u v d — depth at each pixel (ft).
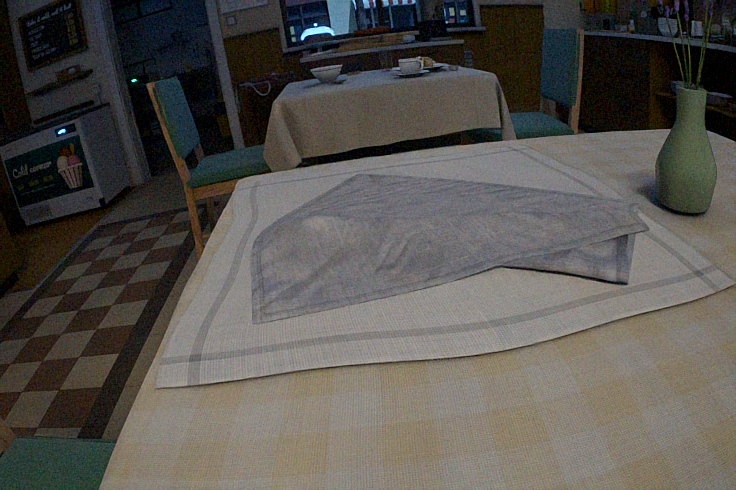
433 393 0.727
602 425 0.590
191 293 1.160
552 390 0.678
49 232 10.895
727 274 0.835
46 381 4.950
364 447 0.650
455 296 0.959
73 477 1.647
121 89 12.136
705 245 0.965
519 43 11.978
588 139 1.951
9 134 11.087
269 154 5.350
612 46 8.881
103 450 1.815
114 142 12.330
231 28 11.534
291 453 0.658
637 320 0.780
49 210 11.361
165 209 10.520
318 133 5.239
